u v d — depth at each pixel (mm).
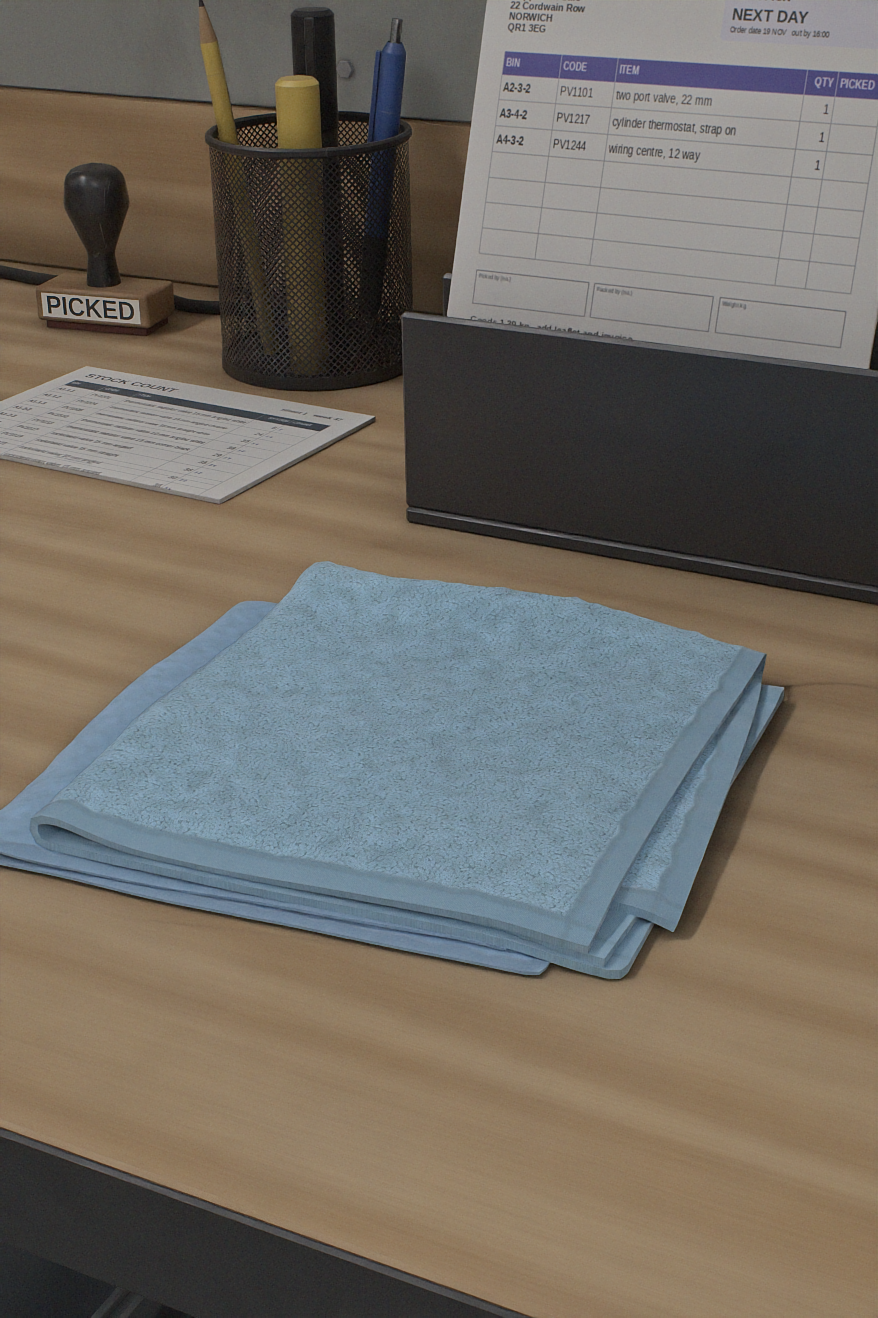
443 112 895
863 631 614
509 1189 386
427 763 512
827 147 626
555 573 659
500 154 676
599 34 656
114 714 551
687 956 457
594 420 651
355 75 908
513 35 670
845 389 607
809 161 629
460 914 456
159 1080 419
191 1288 396
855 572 629
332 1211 382
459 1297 362
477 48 875
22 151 1013
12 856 495
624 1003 441
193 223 982
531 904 457
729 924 468
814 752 544
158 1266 398
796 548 636
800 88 628
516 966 451
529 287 675
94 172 896
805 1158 393
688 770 513
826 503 625
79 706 577
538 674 559
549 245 671
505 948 455
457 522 692
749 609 630
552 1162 393
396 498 724
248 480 738
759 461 630
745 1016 436
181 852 483
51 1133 404
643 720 533
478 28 871
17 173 1020
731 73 638
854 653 600
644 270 657
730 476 637
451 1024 435
